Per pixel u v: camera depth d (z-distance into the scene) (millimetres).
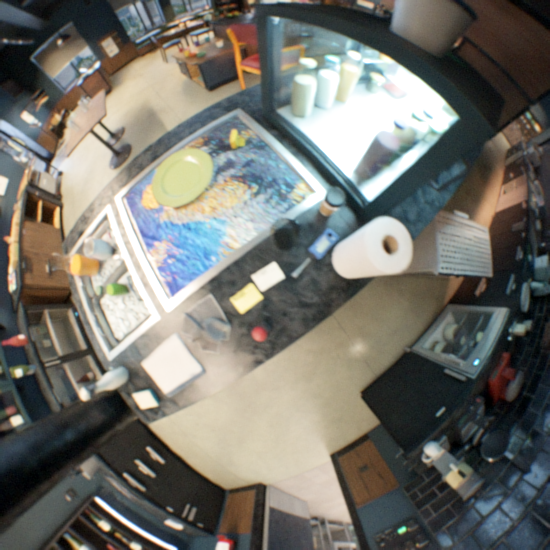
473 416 409
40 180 1078
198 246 599
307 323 559
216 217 609
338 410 1344
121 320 616
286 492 1198
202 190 595
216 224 606
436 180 610
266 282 572
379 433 1189
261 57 353
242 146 638
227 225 605
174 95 1744
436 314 1416
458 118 133
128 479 503
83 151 1715
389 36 105
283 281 574
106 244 593
